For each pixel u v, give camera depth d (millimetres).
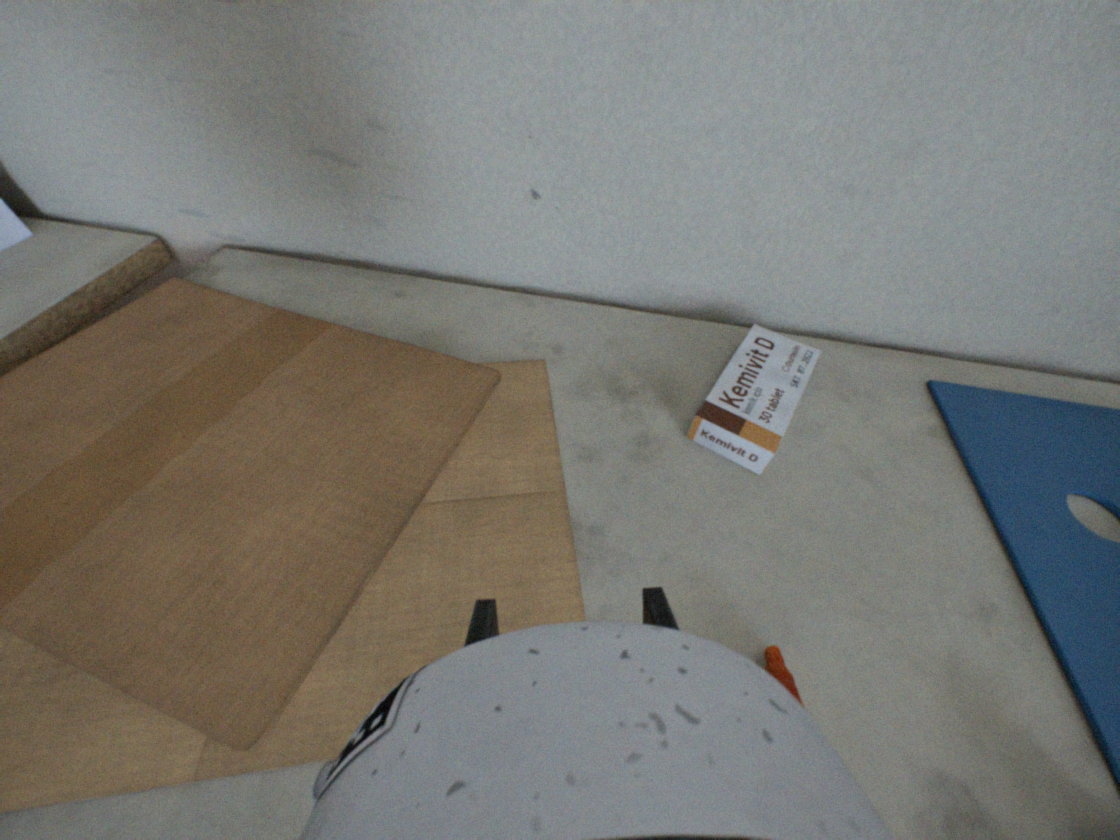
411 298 346
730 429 250
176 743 163
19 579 192
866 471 263
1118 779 172
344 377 278
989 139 245
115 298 357
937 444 280
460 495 234
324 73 278
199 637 181
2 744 160
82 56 296
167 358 281
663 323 343
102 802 154
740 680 58
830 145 260
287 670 176
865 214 285
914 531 240
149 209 380
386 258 375
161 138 330
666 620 86
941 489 258
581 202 311
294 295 340
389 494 228
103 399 256
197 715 165
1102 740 179
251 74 286
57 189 381
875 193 275
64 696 170
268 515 217
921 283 312
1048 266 289
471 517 226
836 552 229
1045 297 304
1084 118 232
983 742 180
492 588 204
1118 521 251
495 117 280
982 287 307
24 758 158
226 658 177
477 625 87
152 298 322
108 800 155
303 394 267
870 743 178
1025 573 222
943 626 208
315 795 63
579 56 250
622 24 236
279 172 334
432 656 185
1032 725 185
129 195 373
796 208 289
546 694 52
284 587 196
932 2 211
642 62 247
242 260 366
